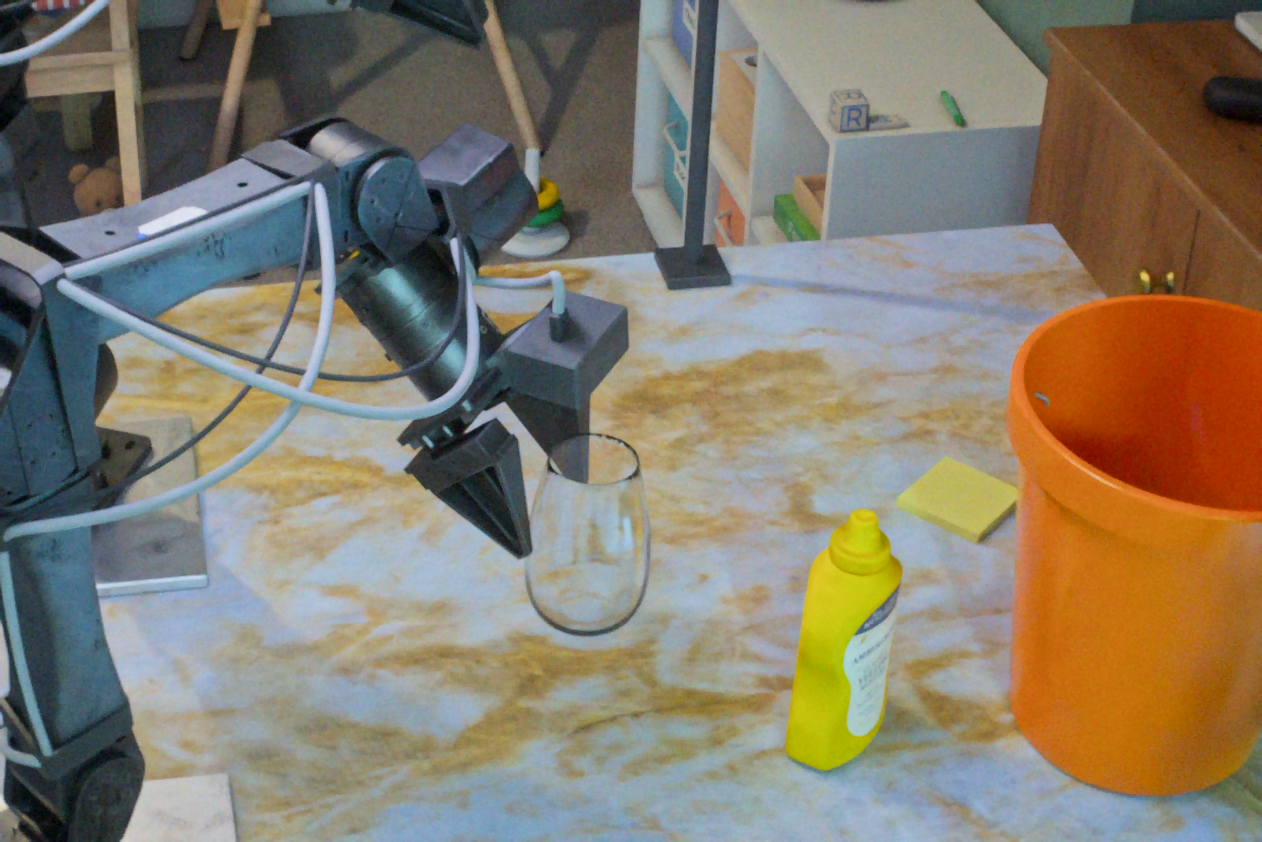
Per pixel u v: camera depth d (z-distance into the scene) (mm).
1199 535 1285
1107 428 1526
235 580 1622
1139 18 2580
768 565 1666
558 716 1514
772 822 1434
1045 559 1395
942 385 1885
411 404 1827
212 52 4193
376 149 1213
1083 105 2434
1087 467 1312
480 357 1295
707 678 1554
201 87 4062
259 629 1576
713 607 1621
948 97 2709
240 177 1188
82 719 1214
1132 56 2439
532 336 1255
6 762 1279
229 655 1550
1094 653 1394
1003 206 2738
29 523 1103
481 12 1431
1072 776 1479
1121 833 1433
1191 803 1458
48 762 1201
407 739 1487
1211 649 1359
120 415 1795
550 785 1456
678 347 1918
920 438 1816
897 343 1938
